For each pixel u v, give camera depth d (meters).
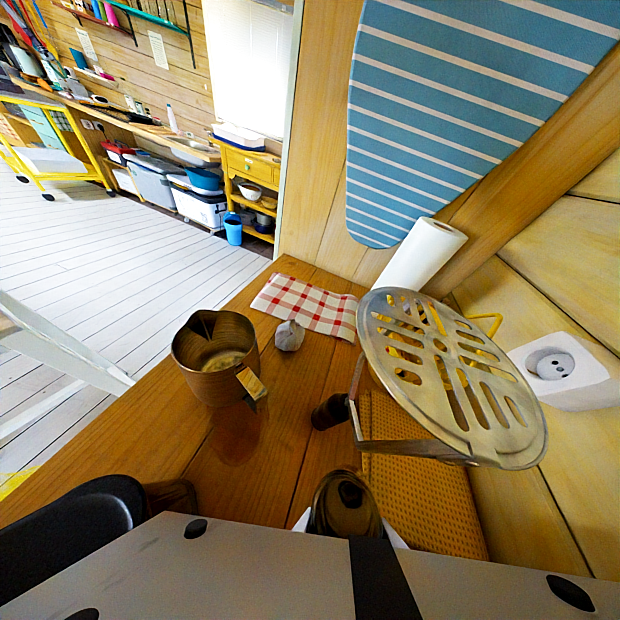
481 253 0.372
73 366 0.409
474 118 0.241
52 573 0.069
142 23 1.508
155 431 0.193
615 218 0.214
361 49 0.234
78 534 0.076
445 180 0.290
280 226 0.485
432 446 0.068
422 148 0.275
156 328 1.137
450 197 0.302
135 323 1.124
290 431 0.226
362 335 0.076
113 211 1.882
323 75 0.282
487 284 0.351
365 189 0.334
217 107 1.704
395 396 0.060
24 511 0.142
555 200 0.289
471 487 0.238
